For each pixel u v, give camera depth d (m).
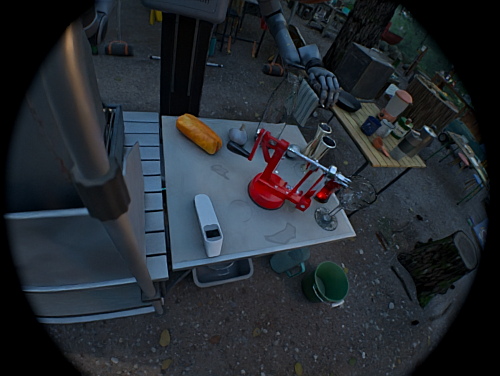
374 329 1.268
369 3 1.807
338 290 1.220
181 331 0.992
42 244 0.202
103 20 0.463
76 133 0.087
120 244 0.184
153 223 0.444
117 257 0.278
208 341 0.998
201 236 0.461
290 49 0.708
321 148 0.602
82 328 0.858
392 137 1.249
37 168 0.164
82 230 0.201
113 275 0.336
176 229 0.453
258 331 1.086
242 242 0.482
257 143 0.475
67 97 0.073
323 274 1.328
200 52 0.889
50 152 0.155
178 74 0.965
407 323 1.354
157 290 0.436
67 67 0.065
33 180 0.174
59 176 0.181
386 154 1.066
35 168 0.163
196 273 1.129
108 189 0.119
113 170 0.120
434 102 2.747
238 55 2.987
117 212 0.139
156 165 0.529
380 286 1.468
